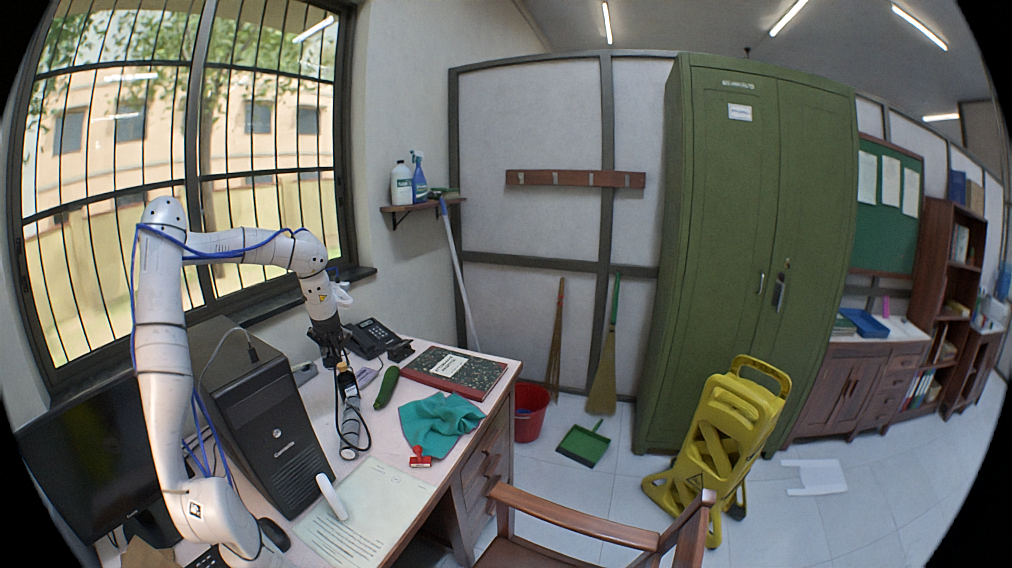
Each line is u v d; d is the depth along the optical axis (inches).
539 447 61.36
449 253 81.38
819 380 39.74
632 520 40.57
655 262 65.09
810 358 37.82
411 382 38.91
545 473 54.08
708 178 40.36
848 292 45.34
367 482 22.65
